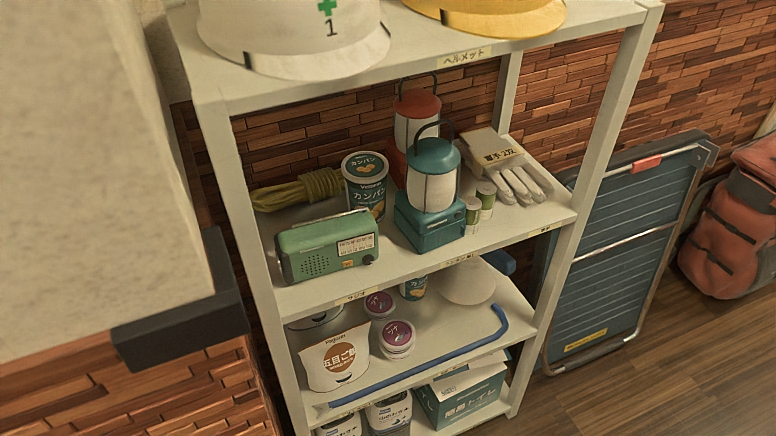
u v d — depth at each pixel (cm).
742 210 149.8
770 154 144.6
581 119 121.9
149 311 50.4
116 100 36.3
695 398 149.4
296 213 90.4
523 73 104.6
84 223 41.4
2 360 46.8
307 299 76.8
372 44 55.9
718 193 155.5
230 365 60.2
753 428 143.0
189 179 65.9
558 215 89.9
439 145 75.7
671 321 168.8
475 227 85.3
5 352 46.4
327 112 91.1
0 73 32.4
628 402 148.6
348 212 77.8
